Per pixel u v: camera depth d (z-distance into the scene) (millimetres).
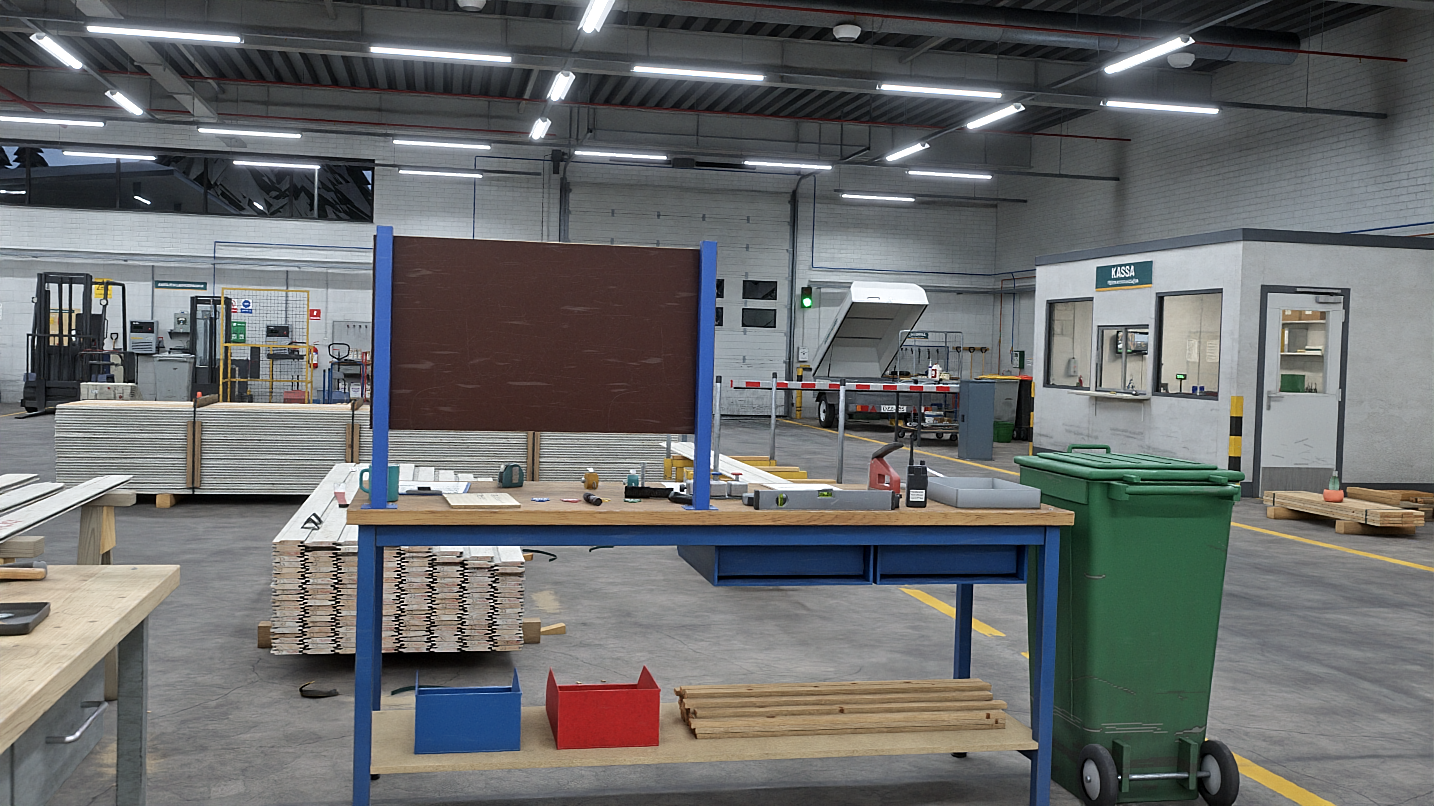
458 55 13799
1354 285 13358
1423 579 8384
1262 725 4883
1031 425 17610
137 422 10102
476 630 5283
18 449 14541
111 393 18787
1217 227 19582
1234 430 13136
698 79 18230
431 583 5252
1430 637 6576
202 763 4100
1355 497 11961
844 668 5575
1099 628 3907
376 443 3352
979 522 3695
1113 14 16596
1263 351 13160
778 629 6316
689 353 3552
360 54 17258
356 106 23179
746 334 26271
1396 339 13483
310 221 24533
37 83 22105
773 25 17640
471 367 3434
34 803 1740
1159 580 3934
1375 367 13445
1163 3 16028
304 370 24613
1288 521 11287
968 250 27238
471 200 25124
